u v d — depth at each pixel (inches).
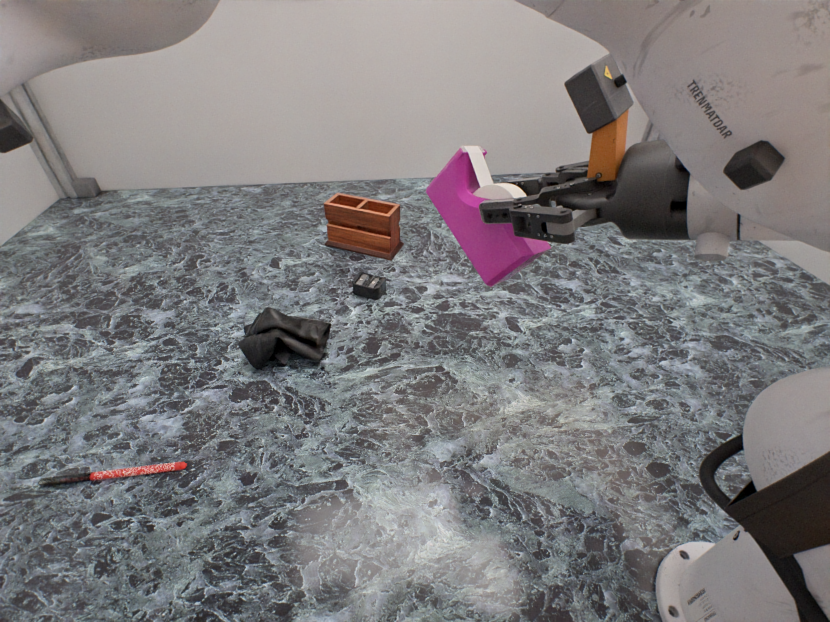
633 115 43.01
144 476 17.36
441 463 18.06
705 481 8.81
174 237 33.14
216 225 34.85
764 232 10.14
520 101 40.43
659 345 24.18
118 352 23.01
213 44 33.93
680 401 20.96
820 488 6.20
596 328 25.28
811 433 6.65
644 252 32.52
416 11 34.52
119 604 13.83
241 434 19.03
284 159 40.65
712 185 6.92
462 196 16.25
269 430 19.22
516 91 39.77
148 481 17.20
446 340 24.21
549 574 14.74
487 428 19.51
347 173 42.48
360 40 35.25
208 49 34.09
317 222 35.58
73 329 24.43
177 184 40.67
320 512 16.32
